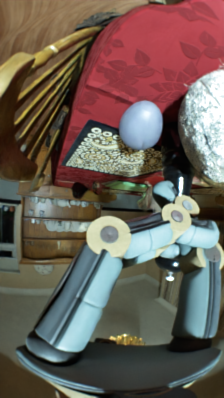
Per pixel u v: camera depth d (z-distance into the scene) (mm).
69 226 2074
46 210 2040
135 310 1809
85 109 176
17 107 148
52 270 2057
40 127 345
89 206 2403
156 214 54
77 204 2177
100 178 716
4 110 92
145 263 3049
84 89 136
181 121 104
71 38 111
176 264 172
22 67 59
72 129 234
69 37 108
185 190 188
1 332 631
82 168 509
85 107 171
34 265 1771
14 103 113
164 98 143
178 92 128
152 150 304
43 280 1959
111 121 207
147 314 1704
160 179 612
